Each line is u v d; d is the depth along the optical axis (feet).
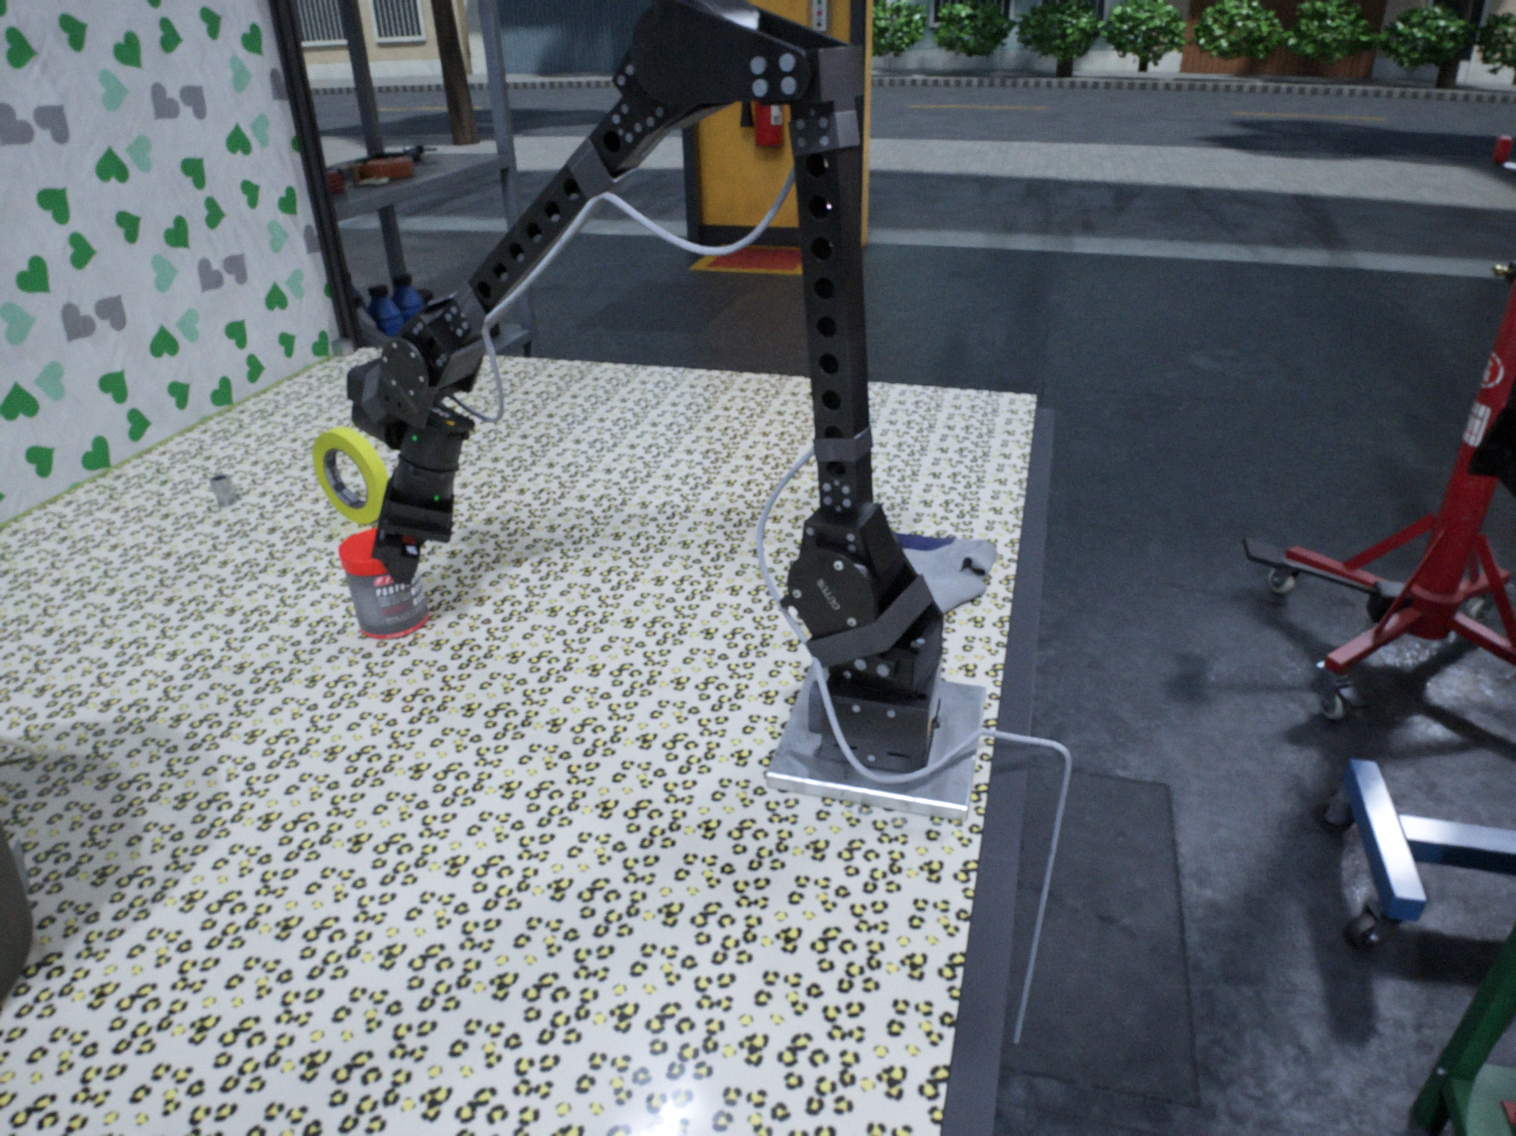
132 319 4.712
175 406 5.034
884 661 2.540
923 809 2.582
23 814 2.643
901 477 4.405
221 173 5.114
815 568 2.509
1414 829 5.322
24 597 3.666
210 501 4.362
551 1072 1.982
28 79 4.025
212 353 5.226
